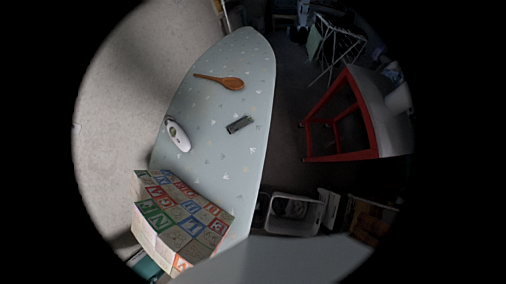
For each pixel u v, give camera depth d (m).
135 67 0.161
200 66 0.306
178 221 0.095
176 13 0.181
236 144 0.199
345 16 0.592
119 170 0.165
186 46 0.294
